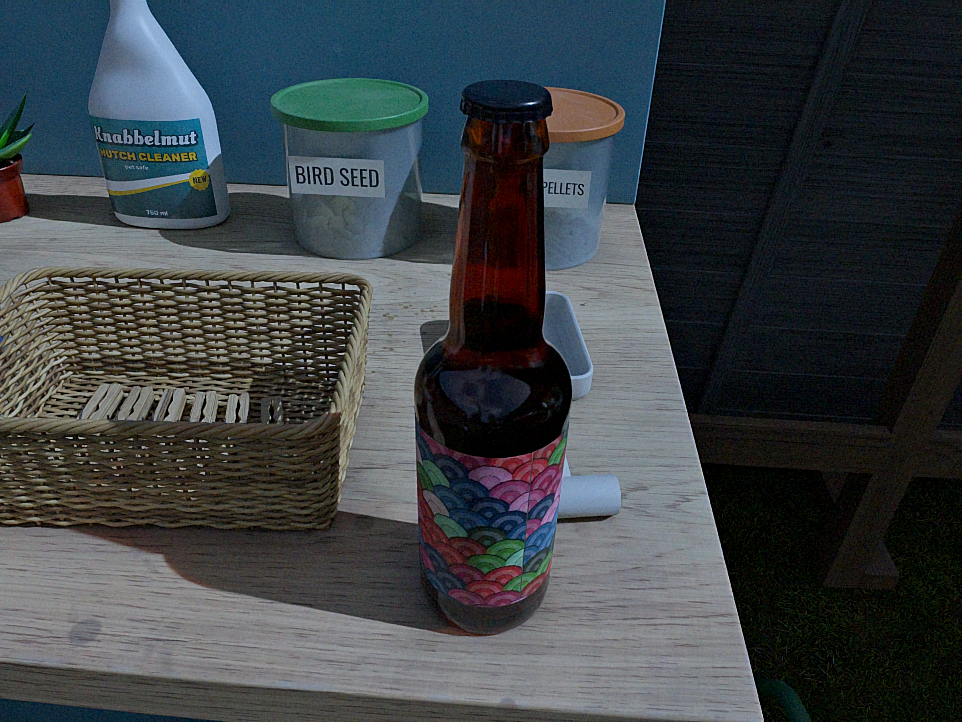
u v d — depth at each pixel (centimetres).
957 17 93.6
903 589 141.2
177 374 46.6
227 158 73.8
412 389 47.3
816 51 98.6
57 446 32.6
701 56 100.5
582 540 37.2
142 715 38.4
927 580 142.9
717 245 123.5
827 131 107.0
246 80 69.2
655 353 51.6
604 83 67.2
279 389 46.9
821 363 142.2
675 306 134.3
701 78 102.4
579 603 34.1
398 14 65.0
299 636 32.2
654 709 29.9
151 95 59.2
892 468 123.1
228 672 30.6
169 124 60.2
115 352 45.9
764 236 119.2
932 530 154.2
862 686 124.0
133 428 31.8
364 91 61.8
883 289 127.3
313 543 36.6
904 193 113.4
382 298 56.8
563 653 31.9
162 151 61.4
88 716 38.9
